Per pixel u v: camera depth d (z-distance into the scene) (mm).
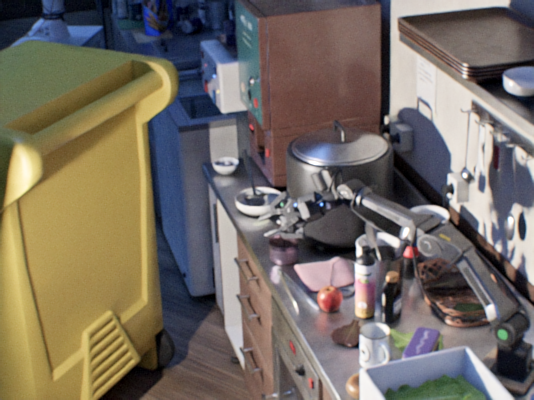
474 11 2674
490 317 2573
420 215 2680
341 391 2607
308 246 3304
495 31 2557
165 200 4992
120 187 3712
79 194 3504
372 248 3000
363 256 2835
